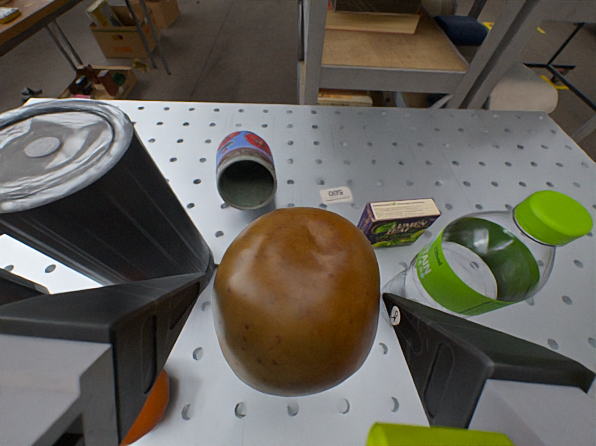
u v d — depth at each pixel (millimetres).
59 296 61
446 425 65
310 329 86
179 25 2706
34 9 983
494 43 520
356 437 226
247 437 223
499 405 51
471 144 471
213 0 3186
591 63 2624
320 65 557
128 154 146
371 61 586
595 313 299
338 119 496
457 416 61
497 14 3364
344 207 372
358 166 423
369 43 642
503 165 441
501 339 68
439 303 183
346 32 675
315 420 231
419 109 528
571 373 55
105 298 63
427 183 408
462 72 576
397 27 674
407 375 255
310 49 530
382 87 602
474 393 57
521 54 2673
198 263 260
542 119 527
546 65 2202
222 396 238
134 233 169
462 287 156
